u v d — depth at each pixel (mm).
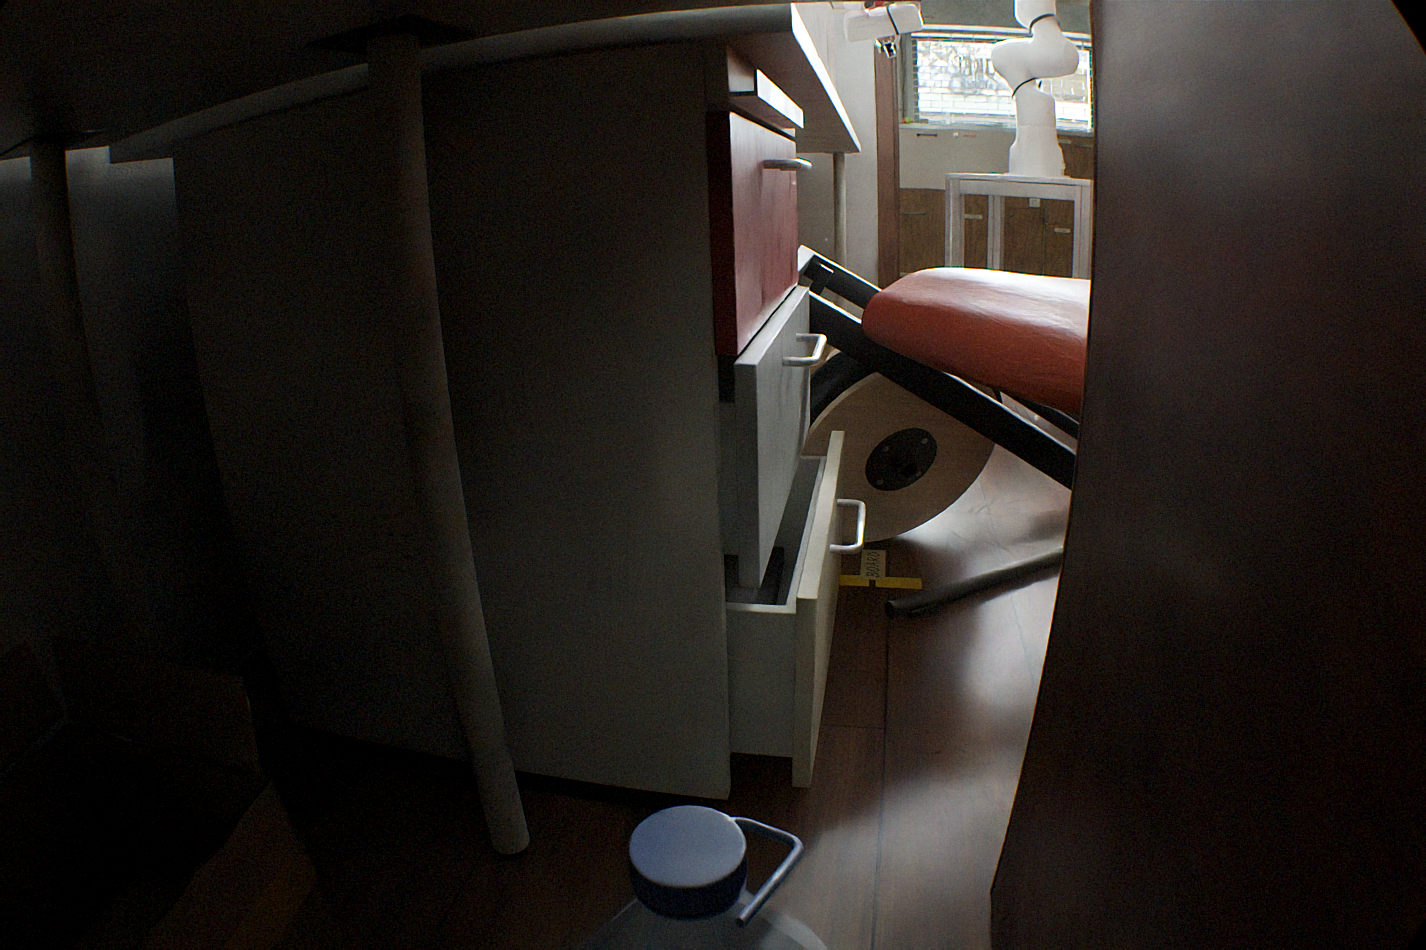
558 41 533
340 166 614
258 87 564
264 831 532
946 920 629
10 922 459
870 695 964
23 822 508
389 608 770
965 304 829
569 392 643
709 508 653
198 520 866
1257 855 182
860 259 2705
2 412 574
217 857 473
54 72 328
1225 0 206
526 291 620
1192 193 271
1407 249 126
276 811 551
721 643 697
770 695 737
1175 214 295
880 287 2712
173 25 328
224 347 706
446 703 799
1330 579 166
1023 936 481
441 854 729
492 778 683
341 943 610
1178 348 300
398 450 700
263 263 663
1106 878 327
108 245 690
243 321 690
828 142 1883
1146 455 346
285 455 733
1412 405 129
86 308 672
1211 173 248
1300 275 184
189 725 556
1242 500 231
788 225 908
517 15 477
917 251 4229
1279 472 203
